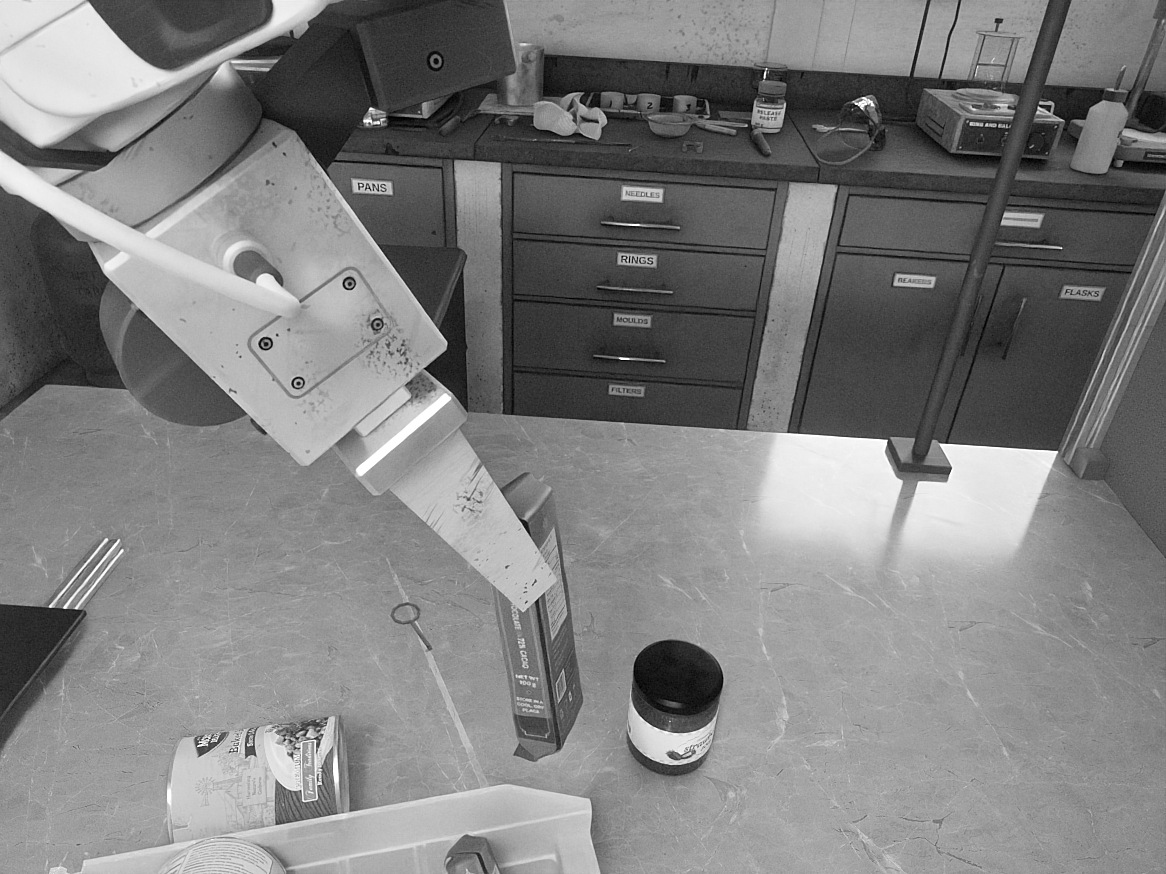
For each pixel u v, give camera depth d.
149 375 0.216
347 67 0.214
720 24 2.171
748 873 0.566
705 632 0.752
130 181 0.187
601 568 0.818
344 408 0.233
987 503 0.938
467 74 0.225
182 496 0.883
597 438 1.015
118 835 0.569
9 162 0.128
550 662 0.338
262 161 0.195
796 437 1.038
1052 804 0.621
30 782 0.599
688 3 2.151
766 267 1.889
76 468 0.917
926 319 1.923
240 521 0.853
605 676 0.704
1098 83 2.180
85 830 0.571
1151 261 0.879
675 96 2.094
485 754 0.635
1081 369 1.961
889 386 2.021
